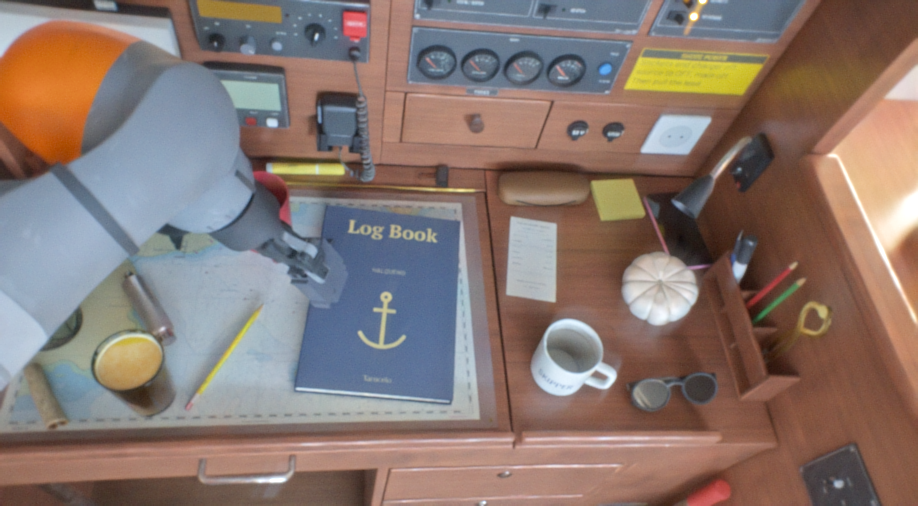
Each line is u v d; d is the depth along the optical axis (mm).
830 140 897
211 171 545
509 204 1118
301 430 877
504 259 1060
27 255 452
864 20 832
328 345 918
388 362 918
